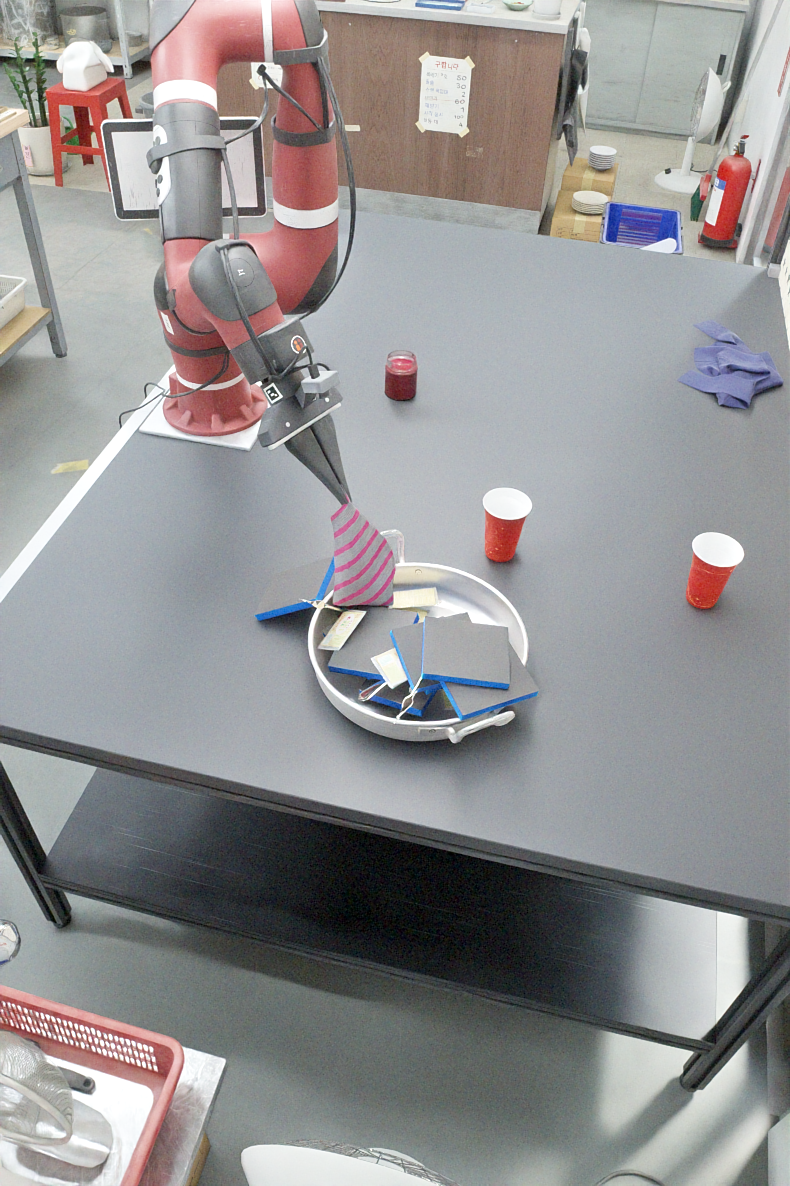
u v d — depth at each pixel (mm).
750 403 1925
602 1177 1500
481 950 1548
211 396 1735
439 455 1750
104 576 1483
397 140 3972
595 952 1551
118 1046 1255
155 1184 1134
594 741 1279
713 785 1231
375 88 3843
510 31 3566
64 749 1264
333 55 3790
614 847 1159
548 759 1254
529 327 2126
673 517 1640
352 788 1211
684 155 5133
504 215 4083
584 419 1857
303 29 1236
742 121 4796
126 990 1702
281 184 1411
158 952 1757
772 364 2024
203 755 1240
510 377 1963
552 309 2195
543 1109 1577
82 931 1781
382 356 2008
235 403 1767
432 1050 1644
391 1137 1537
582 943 1562
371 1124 1551
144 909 1616
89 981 1711
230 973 1734
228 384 1733
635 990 1505
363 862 1660
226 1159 1503
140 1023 1659
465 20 3561
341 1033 1661
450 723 1216
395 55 3732
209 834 1690
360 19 3668
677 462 1762
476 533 1590
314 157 1370
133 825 1697
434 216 4166
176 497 1634
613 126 5361
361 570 1314
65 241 4036
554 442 1794
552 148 4008
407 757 1249
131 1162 1149
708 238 4134
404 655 1269
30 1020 1275
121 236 4086
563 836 1169
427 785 1218
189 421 1763
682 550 1576
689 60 5007
